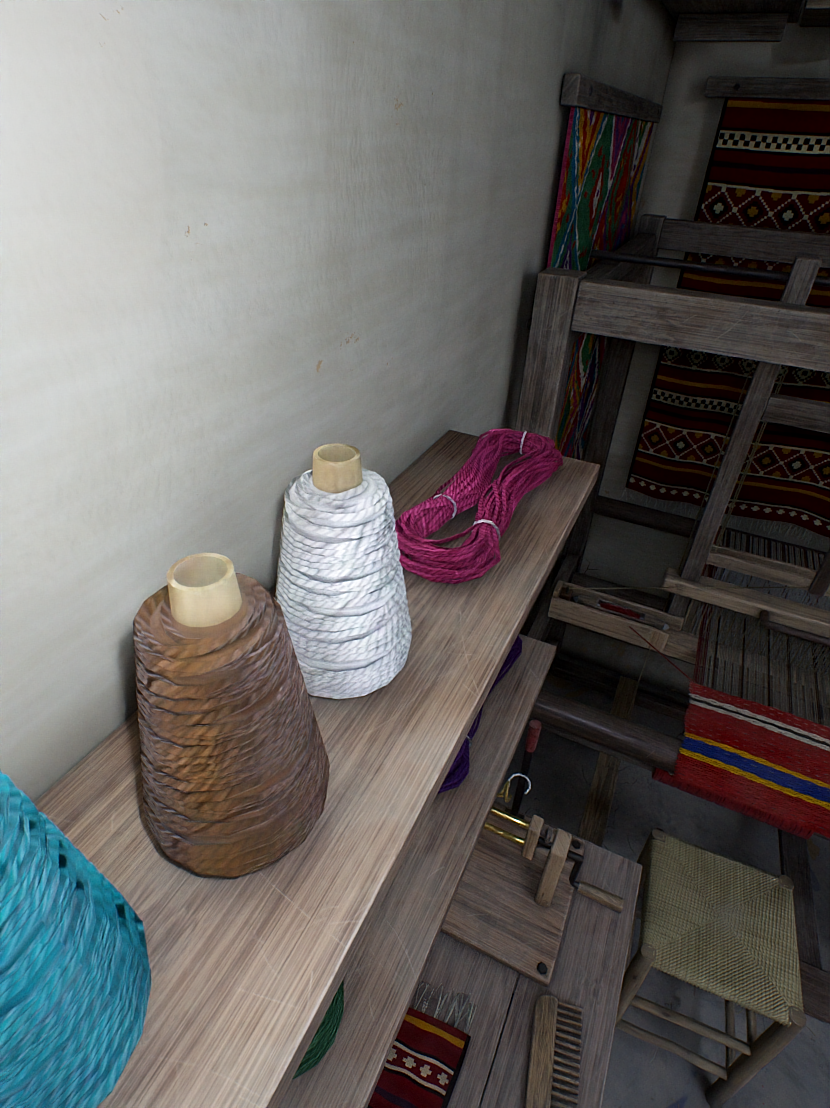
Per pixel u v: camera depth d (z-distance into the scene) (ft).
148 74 0.956
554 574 7.690
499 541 1.950
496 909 3.296
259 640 0.847
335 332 1.640
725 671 4.809
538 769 7.099
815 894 6.057
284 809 0.976
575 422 5.349
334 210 1.486
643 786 6.977
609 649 8.306
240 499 1.469
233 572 0.847
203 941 0.968
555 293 2.944
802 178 4.975
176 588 0.811
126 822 1.124
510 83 2.223
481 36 1.920
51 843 0.707
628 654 8.211
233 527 1.475
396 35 1.515
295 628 1.256
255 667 0.847
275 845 0.990
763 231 5.044
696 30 4.384
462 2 1.757
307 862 1.079
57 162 0.870
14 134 0.810
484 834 3.643
